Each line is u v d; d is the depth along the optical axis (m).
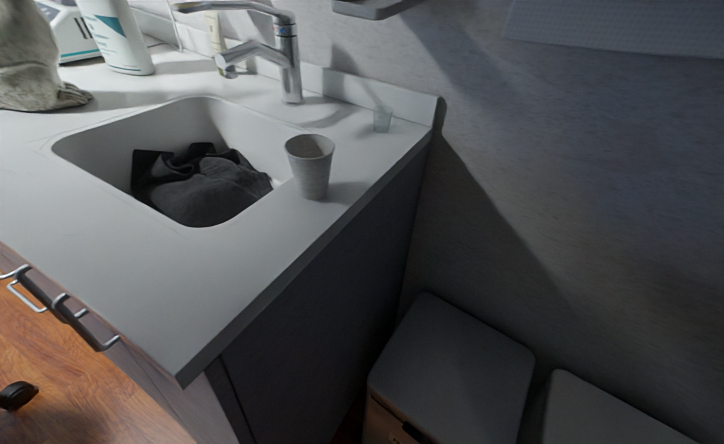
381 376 0.771
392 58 0.671
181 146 0.777
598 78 0.522
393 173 0.596
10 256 0.799
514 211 0.703
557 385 0.777
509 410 0.734
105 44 0.792
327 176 0.484
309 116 0.713
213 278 0.392
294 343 0.510
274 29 0.662
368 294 0.757
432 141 0.718
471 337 0.847
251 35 0.846
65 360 1.252
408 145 0.631
